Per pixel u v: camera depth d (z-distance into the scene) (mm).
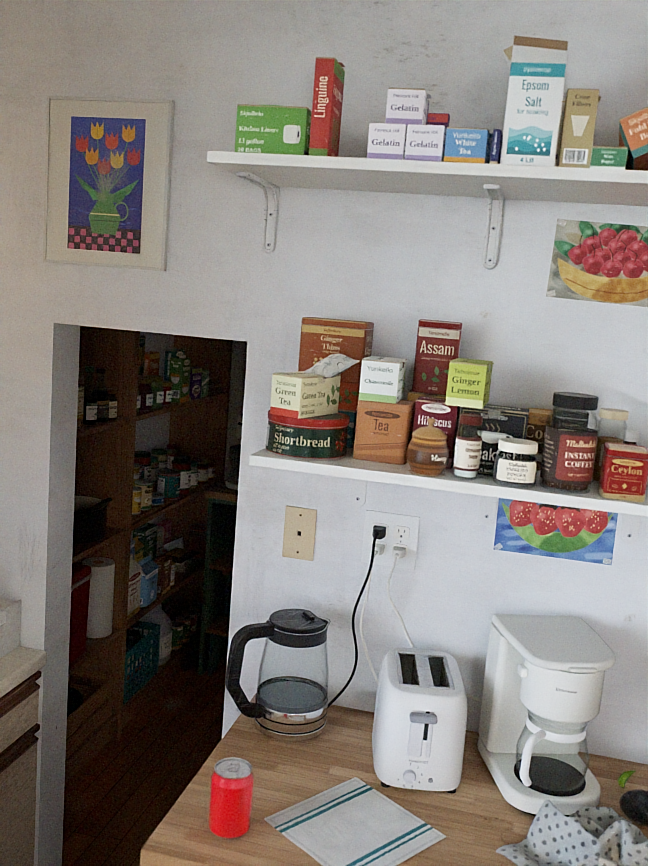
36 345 1982
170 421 4327
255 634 1730
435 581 1837
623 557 1738
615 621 1759
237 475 4083
